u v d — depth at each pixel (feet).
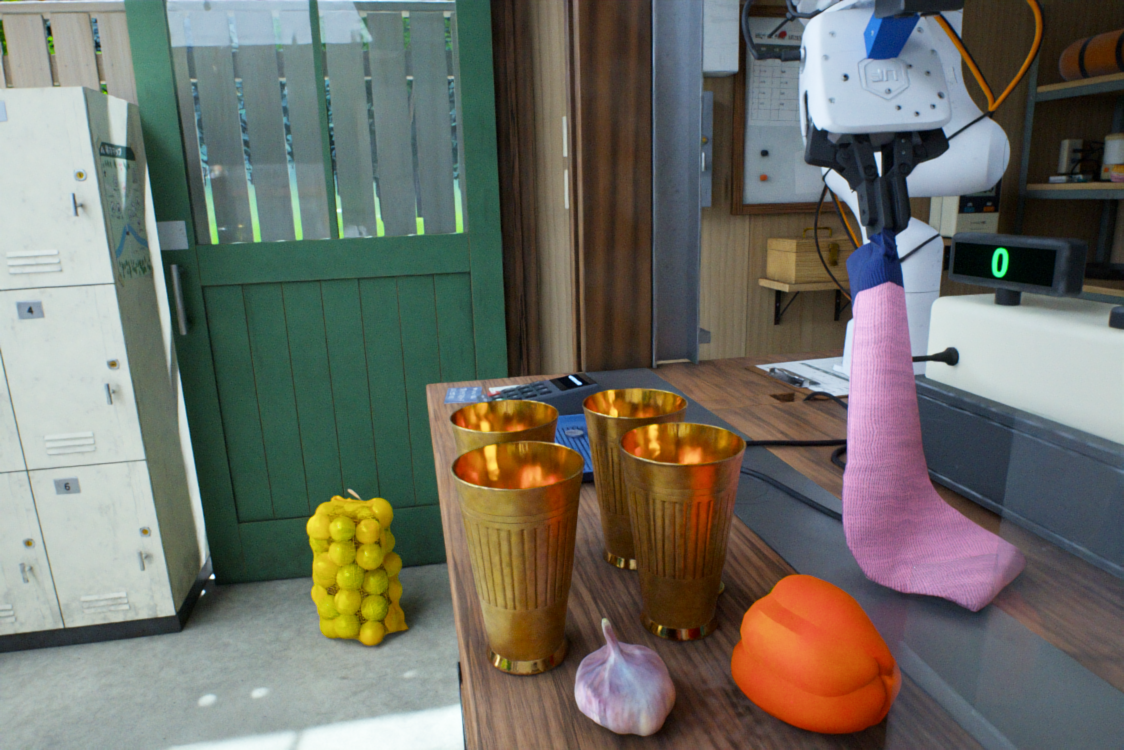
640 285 3.965
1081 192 7.729
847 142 1.812
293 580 7.659
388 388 7.374
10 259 5.599
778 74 7.627
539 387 3.231
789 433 2.919
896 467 1.734
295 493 7.467
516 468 1.585
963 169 3.184
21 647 6.461
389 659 6.278
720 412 3.230
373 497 7.623
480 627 1.649
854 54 1.714
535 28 7.075
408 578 7.643
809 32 1.771
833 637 1.203
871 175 1.732
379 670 6.130
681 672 1.468
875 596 1.715
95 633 6.574
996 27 8.078
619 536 1.867
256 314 6.977
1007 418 2.033
